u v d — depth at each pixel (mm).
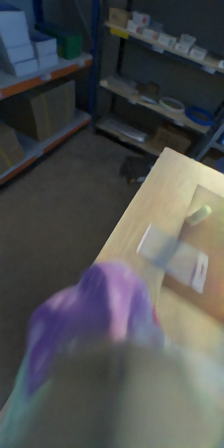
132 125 1876
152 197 396
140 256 311
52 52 1072
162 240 338
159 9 1213
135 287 228
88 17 1443
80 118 1727
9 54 861
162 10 1210
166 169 462
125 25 1106
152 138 1808
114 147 1796
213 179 476
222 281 312
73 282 1013
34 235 1124
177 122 1346
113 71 1660
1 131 1052
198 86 1428
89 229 1222
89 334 63
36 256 1055
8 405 187
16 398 188
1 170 1158
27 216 1189
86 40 1577
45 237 1131
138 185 1555
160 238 339
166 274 300
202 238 357
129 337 61
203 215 325
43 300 936
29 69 984
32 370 188
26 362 197
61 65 1144
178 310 272
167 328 256
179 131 1482
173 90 1535
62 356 56
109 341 59
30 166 1441
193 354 244
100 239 1195
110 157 1696
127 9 1284
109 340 60
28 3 1246
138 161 1541
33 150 1356
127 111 1894
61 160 1548
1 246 1049
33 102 1163
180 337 60
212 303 287
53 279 1002
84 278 248
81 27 1521
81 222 1241
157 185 421
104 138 1850
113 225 1277
